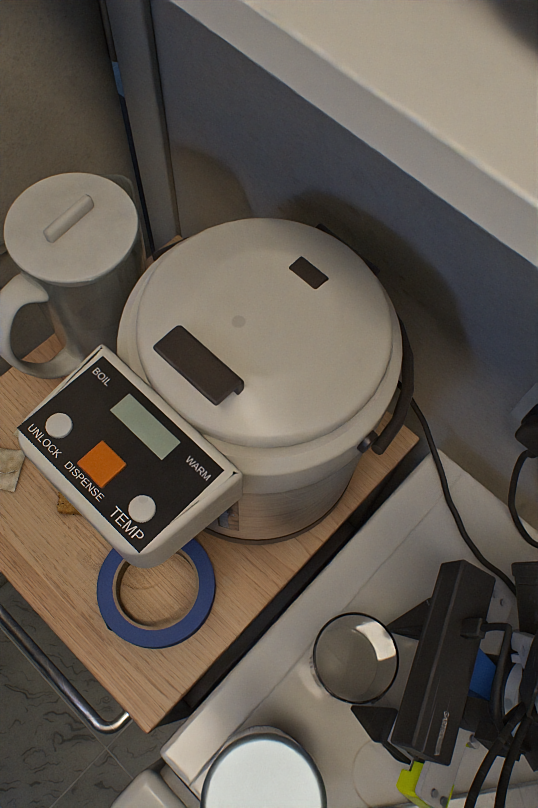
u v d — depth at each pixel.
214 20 0.234
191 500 0.441
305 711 0.614
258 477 0.480
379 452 0.505
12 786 1.314
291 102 0.563
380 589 0.658
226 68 0.594
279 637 0.638
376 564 0.667
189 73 0.640
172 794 0.595
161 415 0.463
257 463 0.472
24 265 0.554
